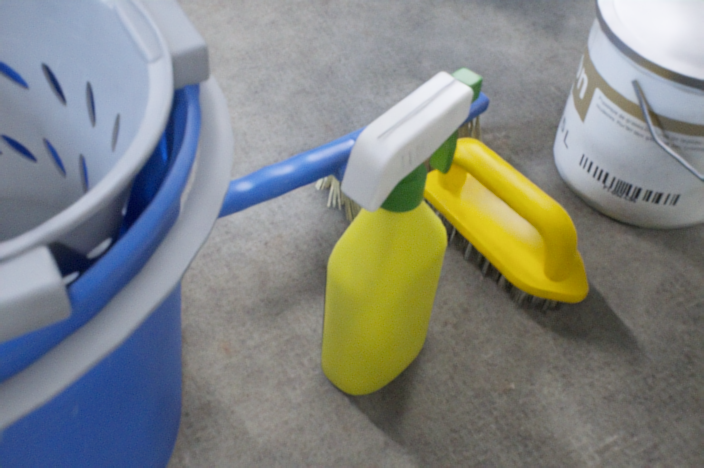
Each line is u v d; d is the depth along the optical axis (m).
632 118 0.680
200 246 0.394
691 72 0.630
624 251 0.732
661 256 0.731
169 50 0.409
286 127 0.804
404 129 0.472
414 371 0.644
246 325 0.660
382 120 0.476
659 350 0.670
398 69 0.868
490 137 0.812
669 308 0.696
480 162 0.670
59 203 0.515
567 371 0.652
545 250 0.651
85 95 0.468
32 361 0.359
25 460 0.405
